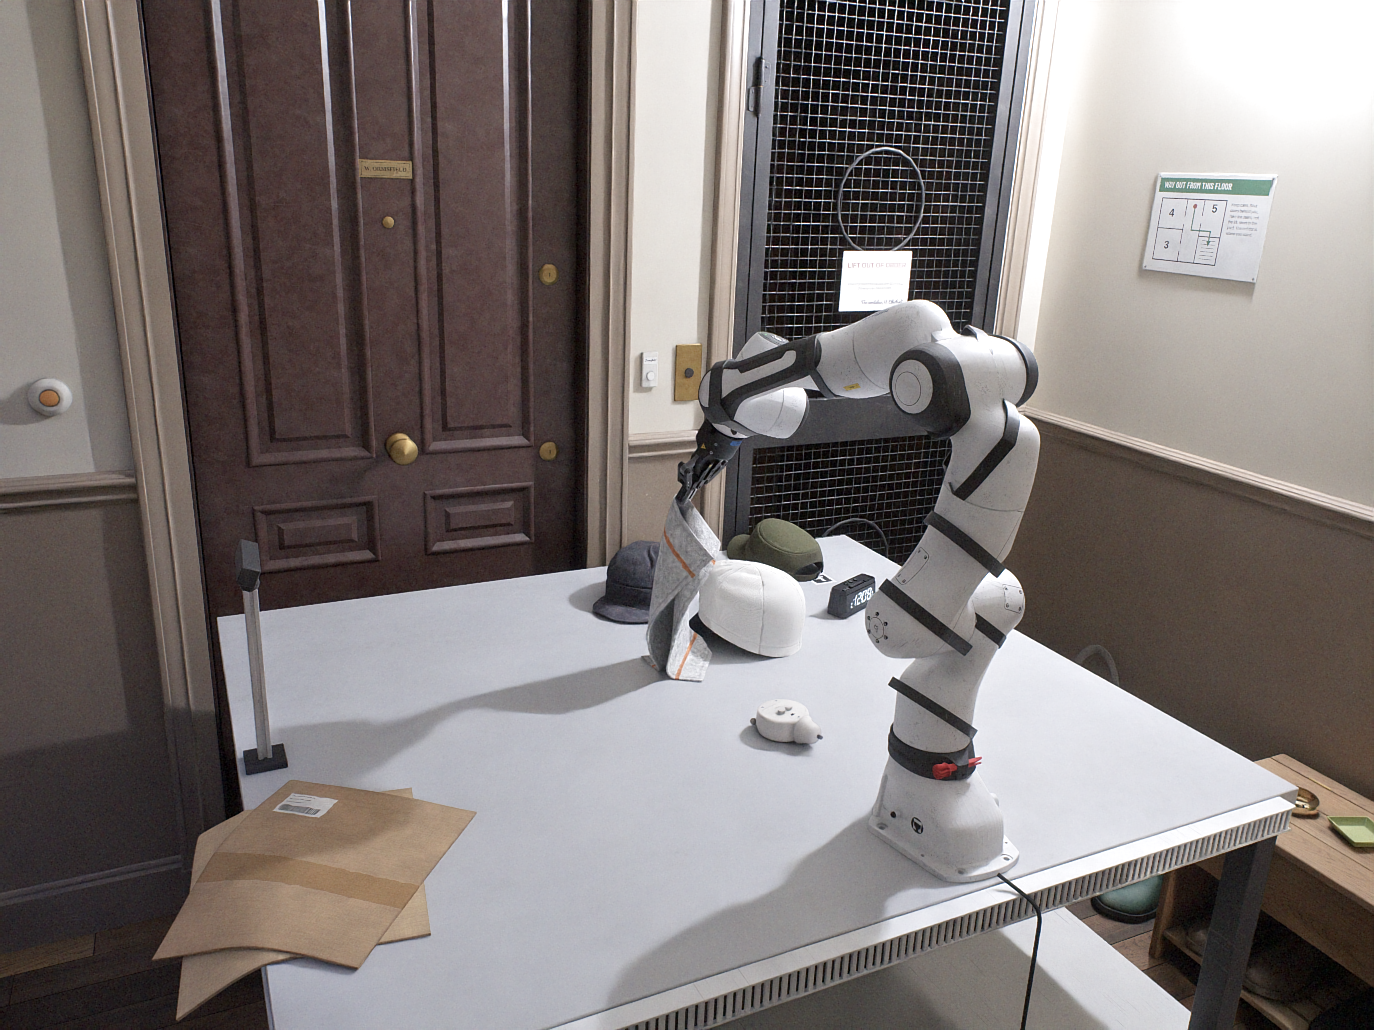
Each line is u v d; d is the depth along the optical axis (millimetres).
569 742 1752
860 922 1359
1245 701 2524
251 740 1723
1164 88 2568
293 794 1571
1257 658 2484
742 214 2535
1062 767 1738
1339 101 2194
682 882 1420
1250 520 2466
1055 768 1734
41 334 2001
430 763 1676
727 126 2434
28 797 2234
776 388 1567
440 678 1951
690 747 1752
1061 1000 1950
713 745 1761
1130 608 2811
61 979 2227
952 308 3056
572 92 2343
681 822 1550
